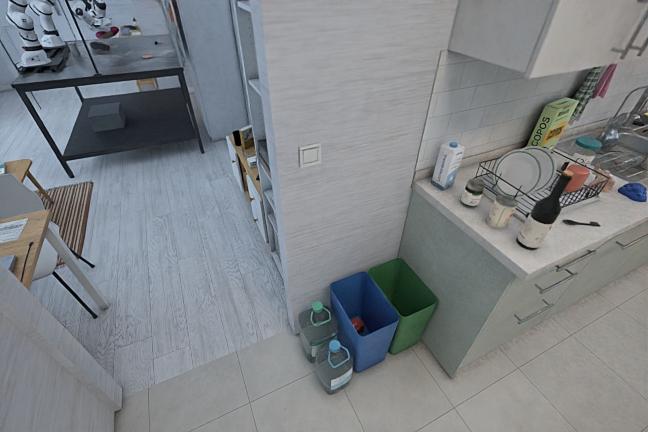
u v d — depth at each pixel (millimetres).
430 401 1559
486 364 1703
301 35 888
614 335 1840
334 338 1621
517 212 1282
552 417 1509
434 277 1535
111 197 2844
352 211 1417
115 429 1458
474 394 1586
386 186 1418
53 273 1691
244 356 1727
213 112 3521
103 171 3182
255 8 850
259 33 878
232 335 1822
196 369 1671
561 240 1161
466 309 1384
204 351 1747
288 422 1485
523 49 892
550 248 1129
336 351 1428
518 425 1483
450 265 1402
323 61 959
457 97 1277
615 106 1877
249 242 2412
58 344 1170
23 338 1042
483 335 1407
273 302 1997
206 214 2668
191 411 1517
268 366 1686
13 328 1010
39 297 2013
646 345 1794
